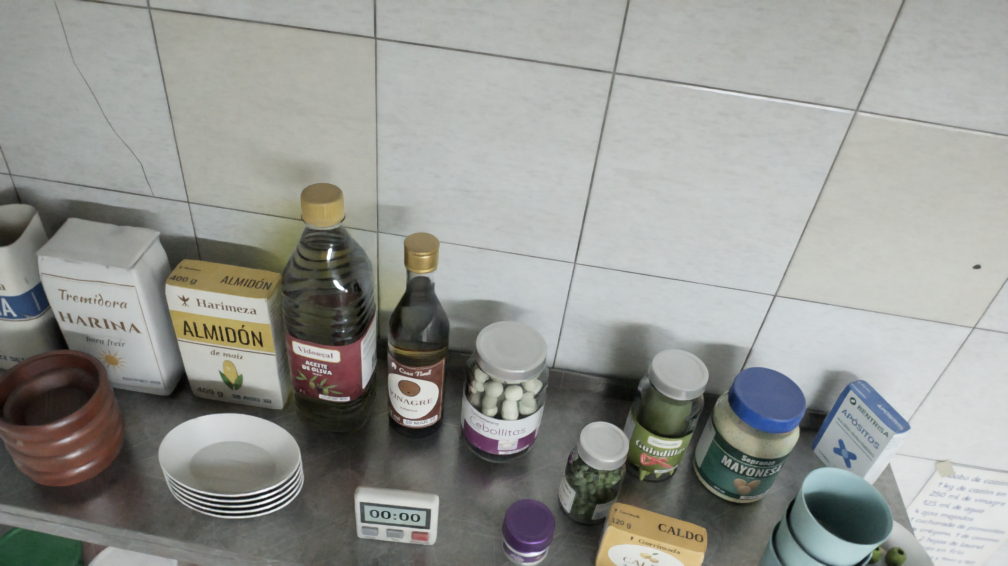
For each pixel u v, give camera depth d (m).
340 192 0.603
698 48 0.566
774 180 0.629
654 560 0.618
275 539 0.644
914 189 0.615
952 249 0.646
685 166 0.633
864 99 0.573
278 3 0.590
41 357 0.654
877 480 0.762
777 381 0.685
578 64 0.589
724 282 0.705
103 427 0.645
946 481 0.840
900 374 0.748
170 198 0.735
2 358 0.745
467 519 0.680
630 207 0.667
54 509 0.643
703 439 0.724
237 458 0.658
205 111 0.664
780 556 0.605
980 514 0.869
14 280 0.678
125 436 0.714
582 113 0.615
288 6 0.591
